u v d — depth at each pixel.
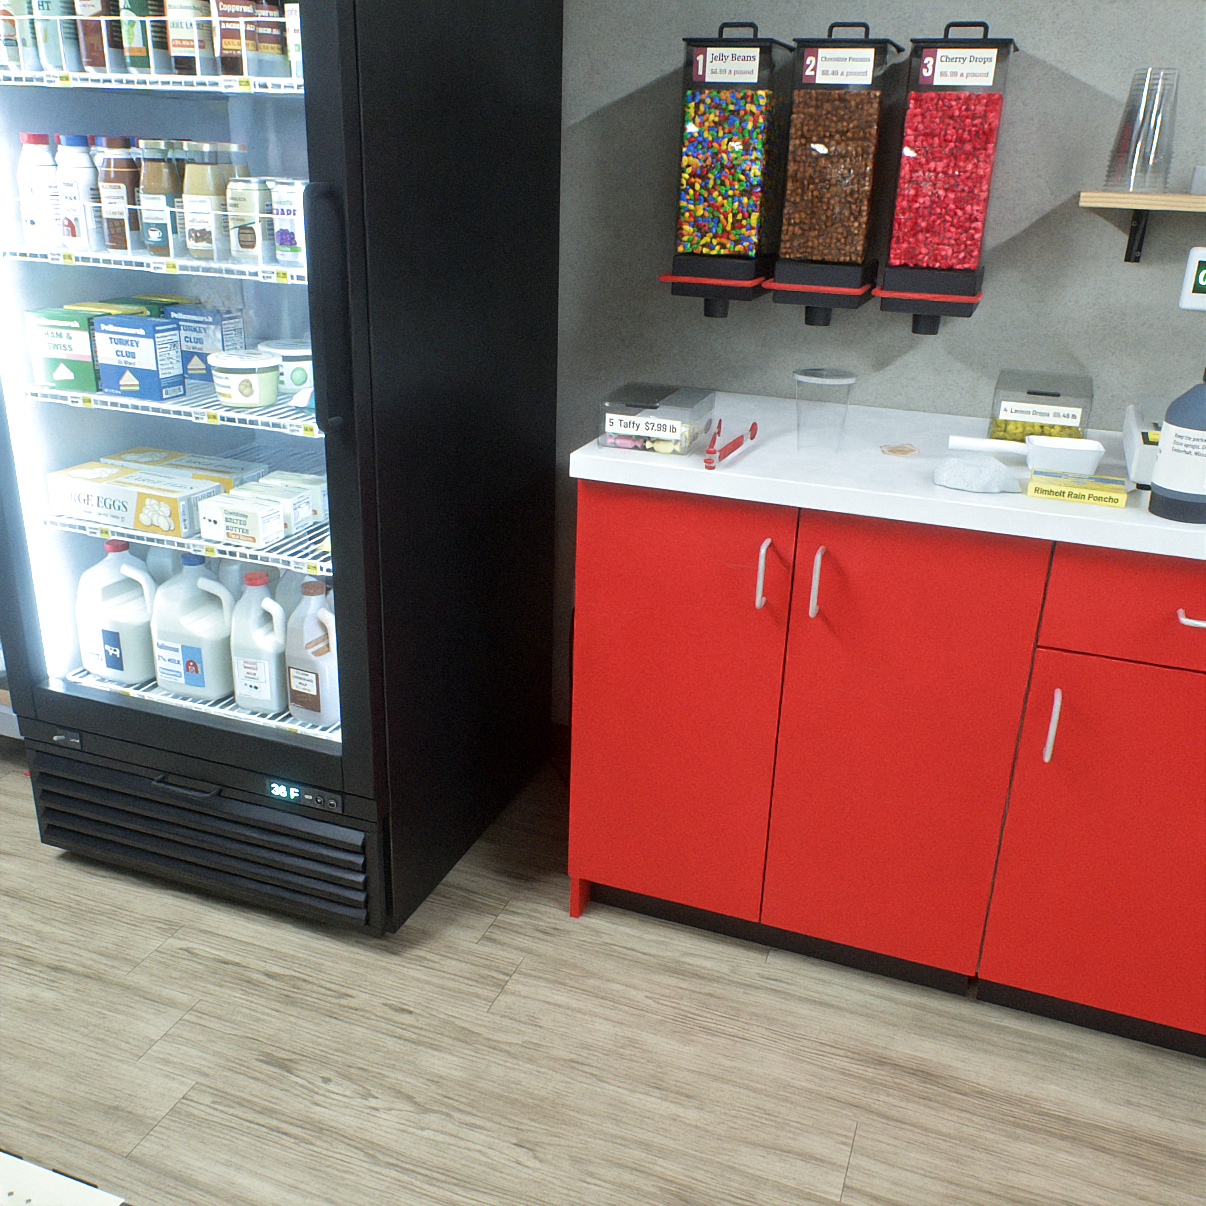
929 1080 1.841
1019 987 1.893
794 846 1.952
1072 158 1.981
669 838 2.035
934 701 1.782
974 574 1.696
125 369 1.942
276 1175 1.635
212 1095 1.766
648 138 2.214
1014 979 1.891
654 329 2.333
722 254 2.051
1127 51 1.904
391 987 1.999
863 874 1.924
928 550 1.708
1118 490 1.645
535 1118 1.743
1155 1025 1.919
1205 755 1.667
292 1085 1.789
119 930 2.119
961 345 2.141
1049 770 1.754
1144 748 1.694
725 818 1.982
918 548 1.712
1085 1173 1.685
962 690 1.760
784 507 1.763
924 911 1.907
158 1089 1.774
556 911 2.210
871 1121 1.759
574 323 2.387
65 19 1.788
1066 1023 1.973
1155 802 1.715
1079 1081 1.851
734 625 1.856
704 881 2.039
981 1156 1.706
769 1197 1.627
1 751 2.706
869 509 1.688
